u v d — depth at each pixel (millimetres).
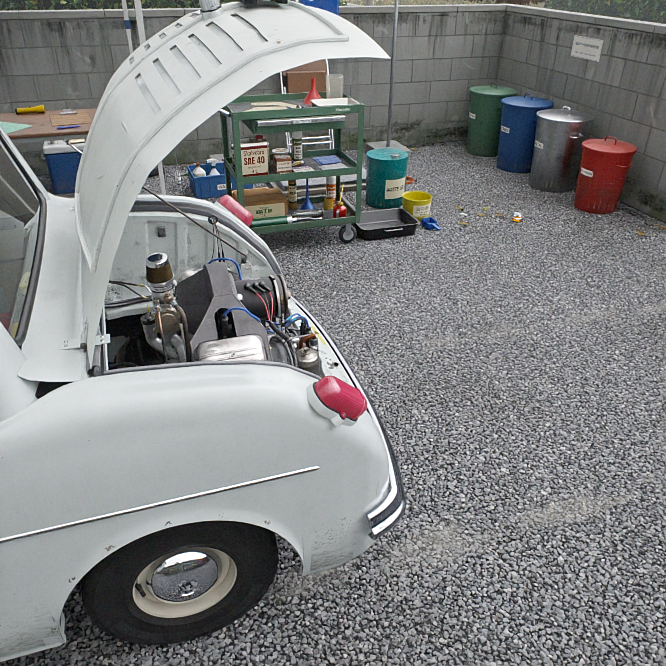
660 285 3513
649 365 2826
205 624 1636
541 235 4111
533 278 3570
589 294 3406
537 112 4766
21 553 1247
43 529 1232
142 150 1109
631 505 2103
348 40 1175
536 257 3821
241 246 2263
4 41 4552
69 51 4714
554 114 4649
